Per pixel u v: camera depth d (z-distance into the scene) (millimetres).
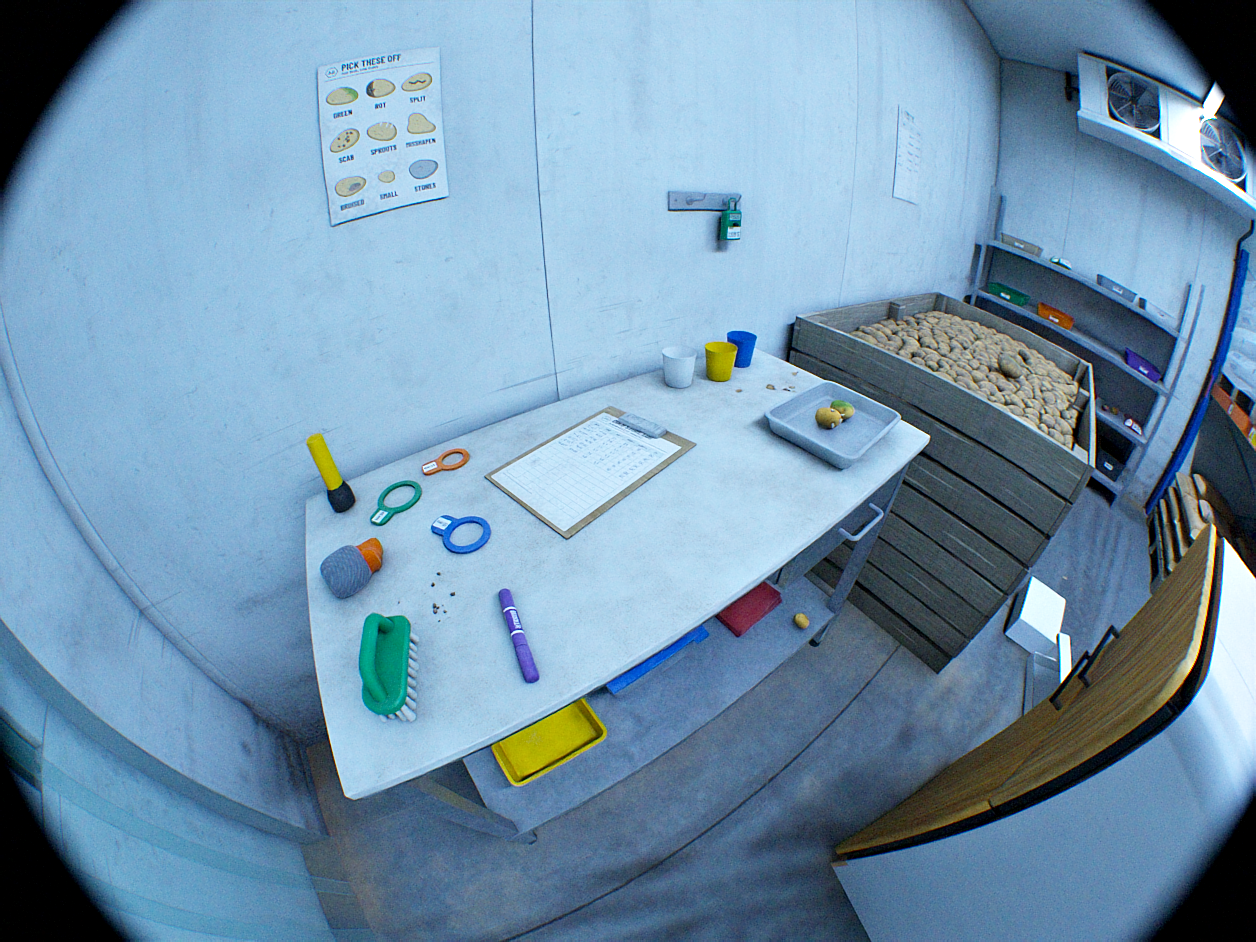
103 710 234
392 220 570
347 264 562
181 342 416
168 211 293
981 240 2201
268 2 177
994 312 2510
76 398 273
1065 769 238
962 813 388
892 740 1041
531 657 452
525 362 876
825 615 1225
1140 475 1702
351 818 820
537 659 464
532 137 620
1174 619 214
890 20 790
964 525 998
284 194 427
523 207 693
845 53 818
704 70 690
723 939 624
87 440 315
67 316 206
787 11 654
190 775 388
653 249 904
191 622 595
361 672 349
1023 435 772
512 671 449
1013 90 1384
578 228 780
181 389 447
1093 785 189
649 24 564
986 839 326
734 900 718
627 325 978
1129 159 898
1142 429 1578
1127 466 1805
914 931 400
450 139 543
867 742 1054
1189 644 137
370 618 396
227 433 544
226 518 598
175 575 541
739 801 962
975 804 368
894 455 773
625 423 852
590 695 1051
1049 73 1030
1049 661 1067
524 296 797
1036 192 1736
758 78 761
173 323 391
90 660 255
